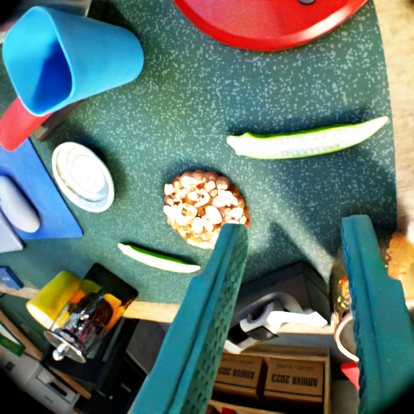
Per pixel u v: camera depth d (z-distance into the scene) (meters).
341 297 0.181
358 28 0.157
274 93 0.199
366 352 0.055
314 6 0.146
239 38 0.172
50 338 0.346
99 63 0.157
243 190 0.255
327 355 1.476
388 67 0.163
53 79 0.181
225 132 0.229
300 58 0.180
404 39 0.150
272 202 0.251
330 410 1.342
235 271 0.100
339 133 0.191
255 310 0.283
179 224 0.285
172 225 0.291
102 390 0.568
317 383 1.347
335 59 0.172
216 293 0.086
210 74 0.207
